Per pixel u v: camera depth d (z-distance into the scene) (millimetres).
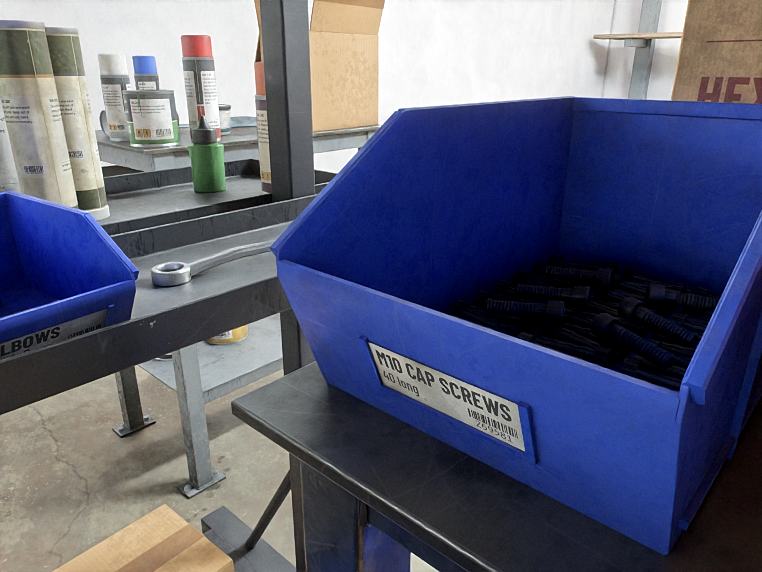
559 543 224
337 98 1653
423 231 370
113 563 914
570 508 242
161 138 1309
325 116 1632
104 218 778
